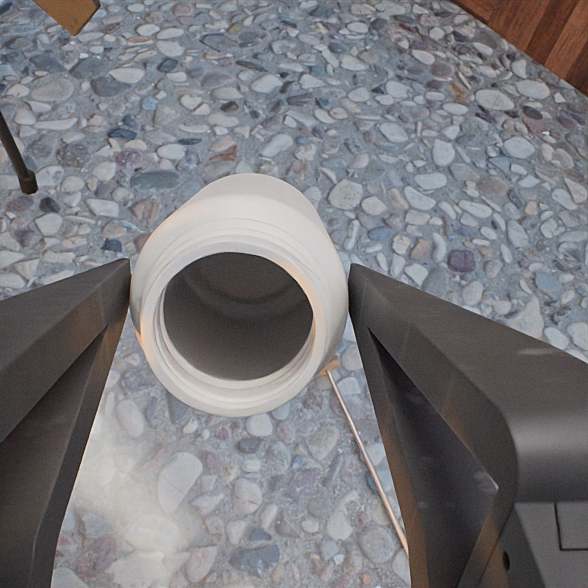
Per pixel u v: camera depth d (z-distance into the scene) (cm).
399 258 48.0
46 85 52.2
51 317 10.2
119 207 46.5
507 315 46.7
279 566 34.8
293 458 38.3
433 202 51.8
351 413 40.5
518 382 8.5
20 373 8.8
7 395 8.4
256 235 12.3
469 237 50.3
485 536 8.3
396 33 63.9
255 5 62.8
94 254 44.0
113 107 52.0
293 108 55.4
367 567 35.5
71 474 11.4
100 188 47.2
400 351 11.3
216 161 50.5
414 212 50.9
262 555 35.0
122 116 51.6
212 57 57.4
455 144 56.1
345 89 57.9
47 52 54.4
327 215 49.3
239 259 20.2
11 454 10.9
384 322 12.2
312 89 57.2
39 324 9.8
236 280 20.4
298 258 12.5
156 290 11.9
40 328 9.7
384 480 38.4
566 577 6.9
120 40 56.7
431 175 53.5
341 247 47.7
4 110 50.0
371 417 40.5
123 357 40.1
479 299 47.1
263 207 13.3
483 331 10.3
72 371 12.0
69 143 49.1
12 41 54.4
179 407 38.9
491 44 65.5
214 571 34.2
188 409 38.9
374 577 35.3
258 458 37.9
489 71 62.9
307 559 35.2
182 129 51.9
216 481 36.8
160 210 47.0
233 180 17.1
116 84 53.5
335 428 39.7
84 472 35.9
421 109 58.0
